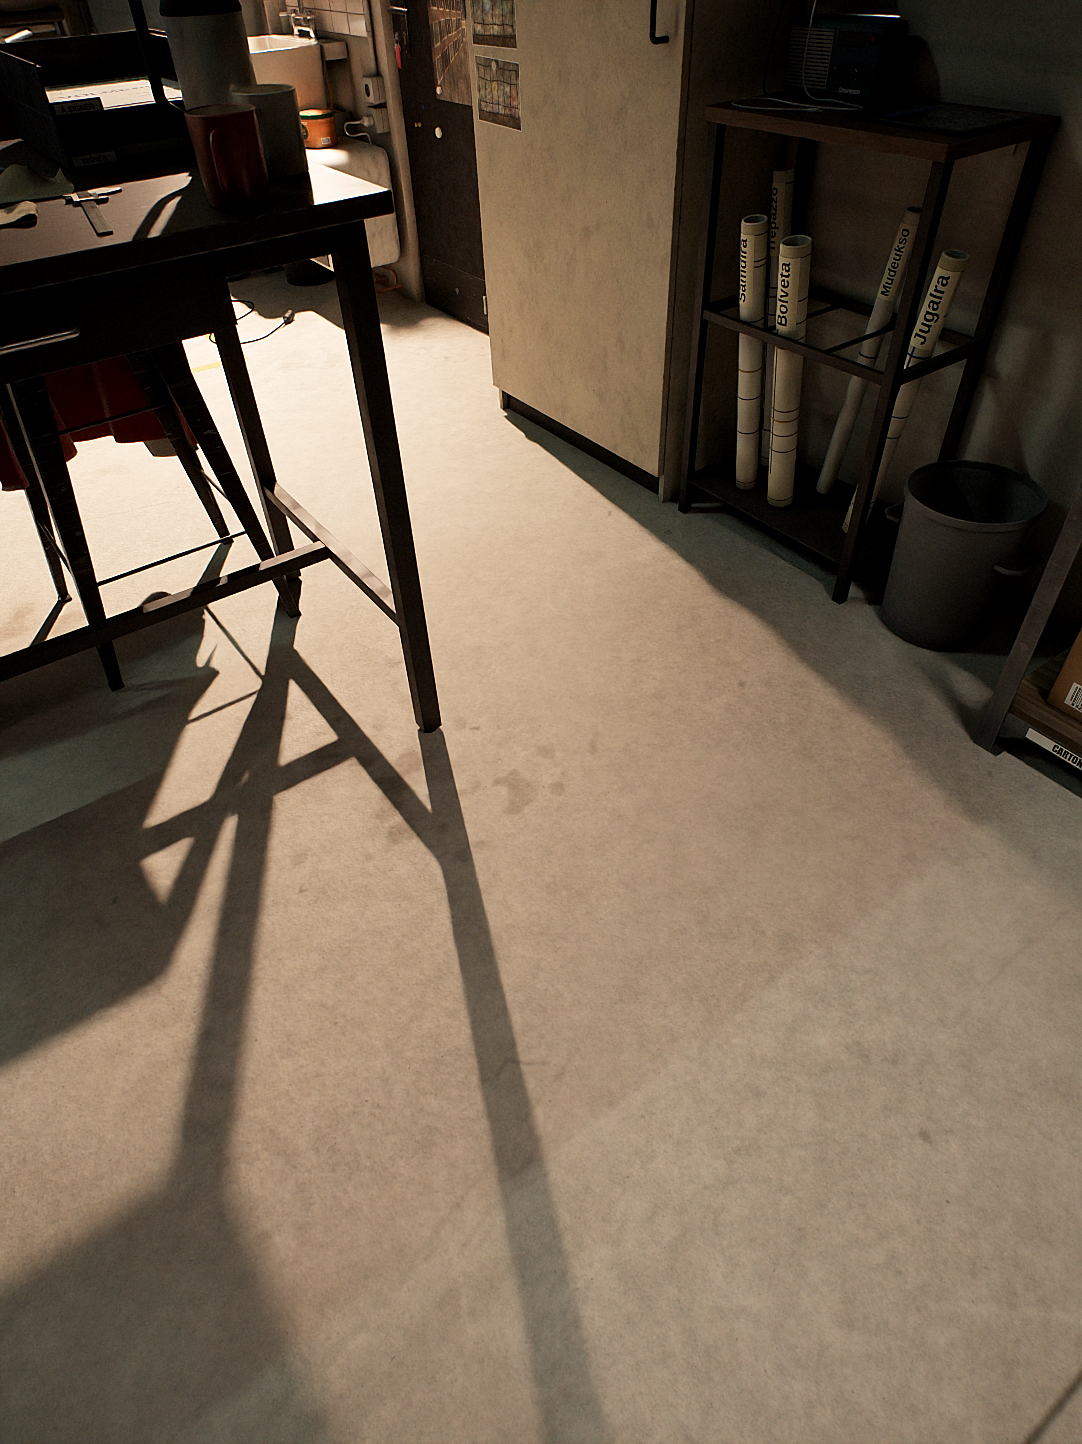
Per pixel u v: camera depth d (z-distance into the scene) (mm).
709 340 2169
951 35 1622
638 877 1484
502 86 2189
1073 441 1742
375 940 1413
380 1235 1099
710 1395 970
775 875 1476
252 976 1374
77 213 1091
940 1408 955
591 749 1711
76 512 1697
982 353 1799
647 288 2067
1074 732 1527
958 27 1607
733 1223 1094
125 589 2185
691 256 1997
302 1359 1009
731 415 2363
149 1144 1192
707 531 2279
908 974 1333
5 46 1399
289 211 1066
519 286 2479
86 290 1014
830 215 1968
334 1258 1083
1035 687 1615
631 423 2323
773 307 2079
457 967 1371
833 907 1425
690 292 2052
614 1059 1253
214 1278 1072
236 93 1125
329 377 3129
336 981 1362
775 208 1961
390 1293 1053
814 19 1708
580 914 1434
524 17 2030
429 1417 966
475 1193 1130
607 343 2268
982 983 1318
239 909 1468
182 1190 1147
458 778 1668
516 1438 950
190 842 1578
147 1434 965
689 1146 1163
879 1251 1066
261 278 4008
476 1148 1171
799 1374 981
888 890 1445
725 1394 971
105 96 1331
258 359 3281
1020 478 1793
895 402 1808
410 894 1476
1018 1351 989
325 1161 1167
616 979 1345
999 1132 1161
